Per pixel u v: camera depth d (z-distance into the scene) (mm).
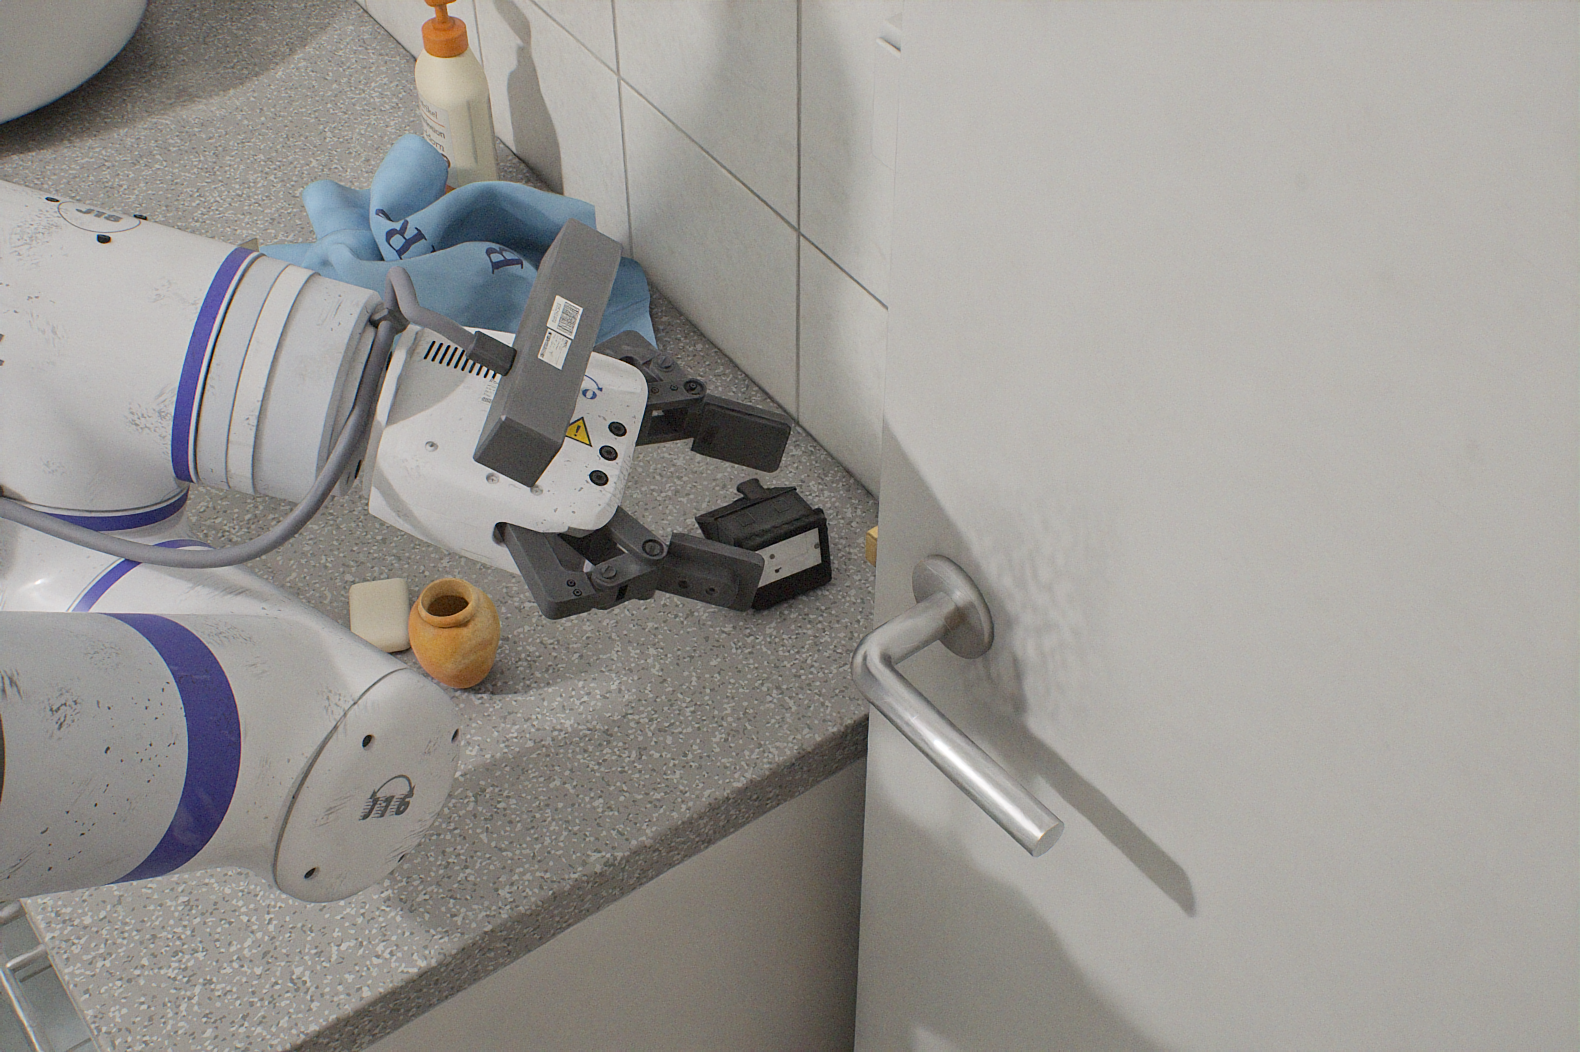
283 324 797
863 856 1142
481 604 1109
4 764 628
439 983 1030
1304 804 768
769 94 1151
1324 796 755
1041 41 692
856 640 1167
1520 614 629
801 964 1266
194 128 1522
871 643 890
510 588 1196
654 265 1385
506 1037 1103
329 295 815
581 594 795
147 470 821
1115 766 869
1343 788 744
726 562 816
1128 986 951
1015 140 729
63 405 795
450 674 1113
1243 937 847
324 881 785
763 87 1154
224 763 719
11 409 796
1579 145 535
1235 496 717
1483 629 646
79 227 801
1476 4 542
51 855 662
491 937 1033
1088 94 684
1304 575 706
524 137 1481
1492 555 628
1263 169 633
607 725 1123
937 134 766
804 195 1167
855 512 1240
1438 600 656
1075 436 781
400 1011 1024
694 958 1178
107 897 1046
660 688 1142
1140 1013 953
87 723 663
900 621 899
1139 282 707
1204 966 884
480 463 768
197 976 1013
